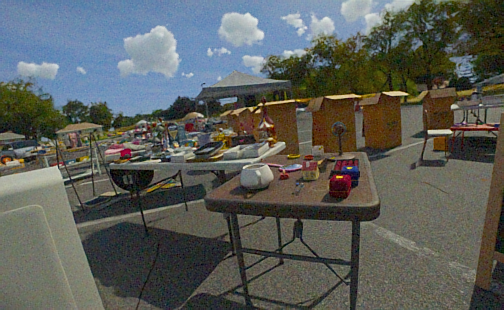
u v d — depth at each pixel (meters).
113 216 2.617
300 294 1.173
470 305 0.932
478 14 21.906
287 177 0.934
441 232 1.474
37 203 0.855
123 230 2.213
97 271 1.533
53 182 0.899
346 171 0.750
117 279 1.434
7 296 0.793
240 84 9.105
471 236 1.378
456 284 1.043
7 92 23.258
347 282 0.766
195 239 1.935
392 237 1.538
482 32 21.467
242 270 0.950
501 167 0.963
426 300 0.983
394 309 0.967
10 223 0.793
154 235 2.065
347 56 40.892
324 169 0.999
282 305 1.113
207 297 1.231
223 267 1.508
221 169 1.460
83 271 0.977
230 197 0.804
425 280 1.097
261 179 0.796
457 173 2.518
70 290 0.934
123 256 1.725
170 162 1.682
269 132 1.839
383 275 1.194
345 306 1.038
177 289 1.315
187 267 1.540
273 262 1.501
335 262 0.766
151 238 2.009
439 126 5.488
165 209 2.716
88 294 0.989
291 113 3.886
